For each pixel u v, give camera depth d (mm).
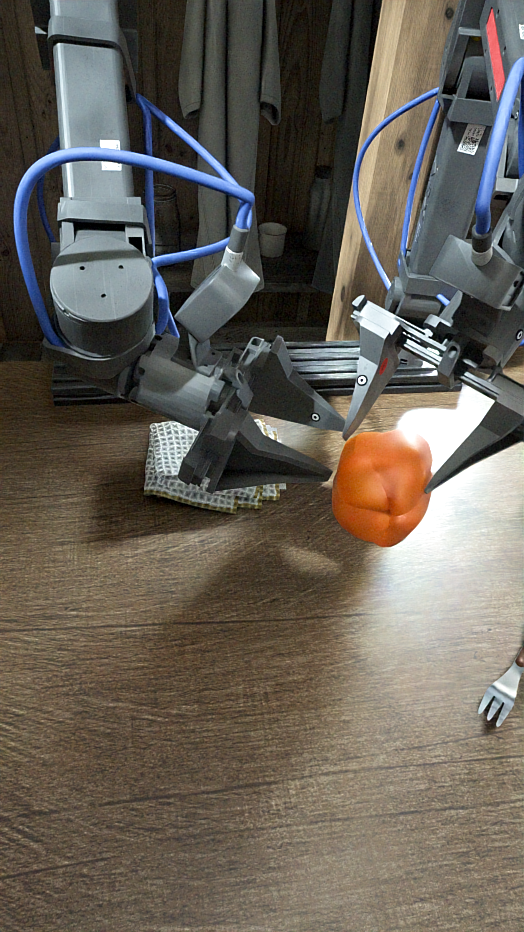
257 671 600
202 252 501
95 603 639
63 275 405
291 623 640
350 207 1092
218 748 547
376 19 1628
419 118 941
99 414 841
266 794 524
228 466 475
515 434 467
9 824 495
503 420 426
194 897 470
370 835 508
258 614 644
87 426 823
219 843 496
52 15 509
